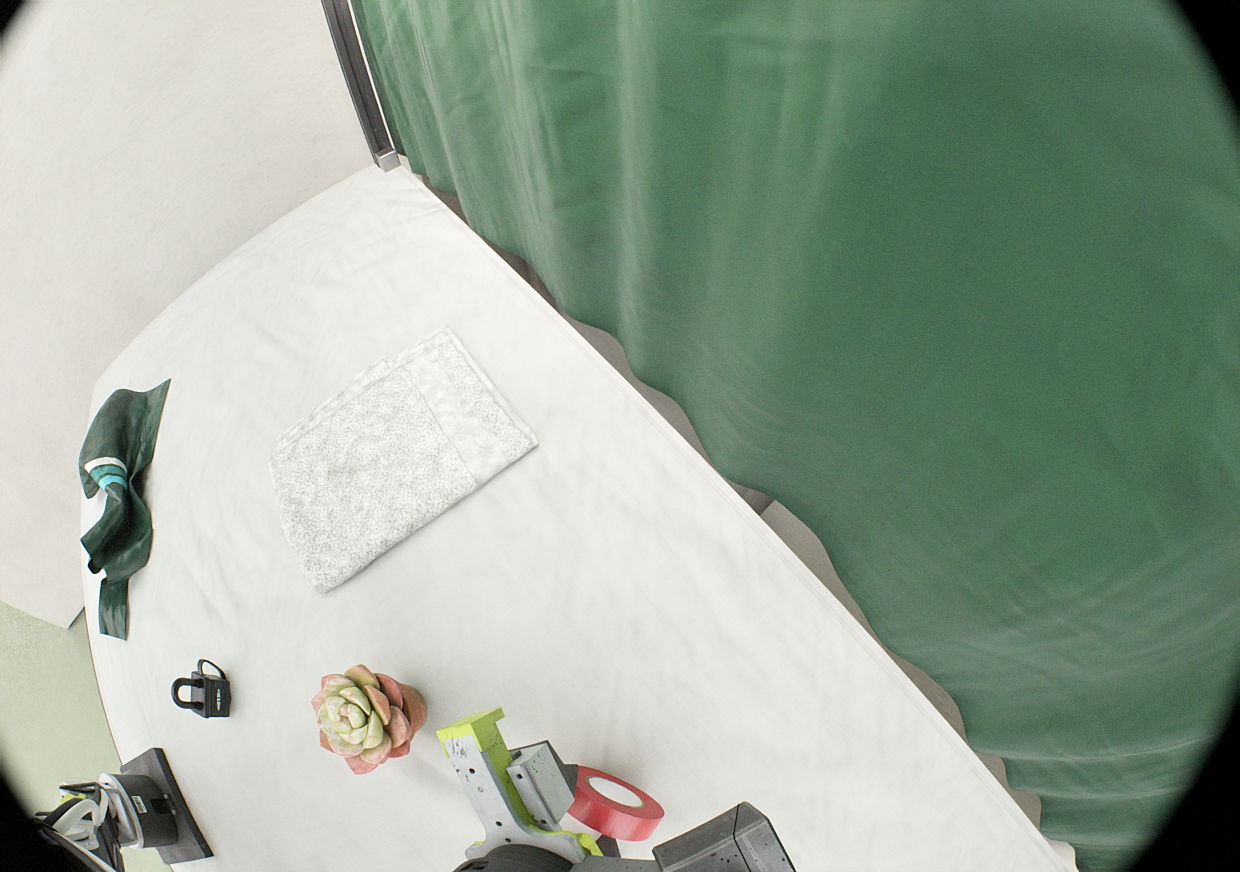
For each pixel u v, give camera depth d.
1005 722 0.172
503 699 0.276
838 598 0.395
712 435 0.352
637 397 0.410
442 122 0.421
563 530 0.347
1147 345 0.059
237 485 0.369
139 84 0.357
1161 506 0.057
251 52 0.533
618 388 0.416
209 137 0.601
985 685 0.193
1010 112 0.071
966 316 0.134
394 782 0.232
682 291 0.293
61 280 0.433
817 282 0.177
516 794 0.145
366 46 0.514
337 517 0.337
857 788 0.213
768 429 0.279
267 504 0.358
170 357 0.485
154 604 0.285
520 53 0.248
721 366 0.296
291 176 0.842
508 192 0.437
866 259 0.151
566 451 0.384
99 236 0.488
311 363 0.452
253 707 0.249
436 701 0.273
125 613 0.268
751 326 0.241
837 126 0.124
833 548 0.312
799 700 0.263
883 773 0.215
